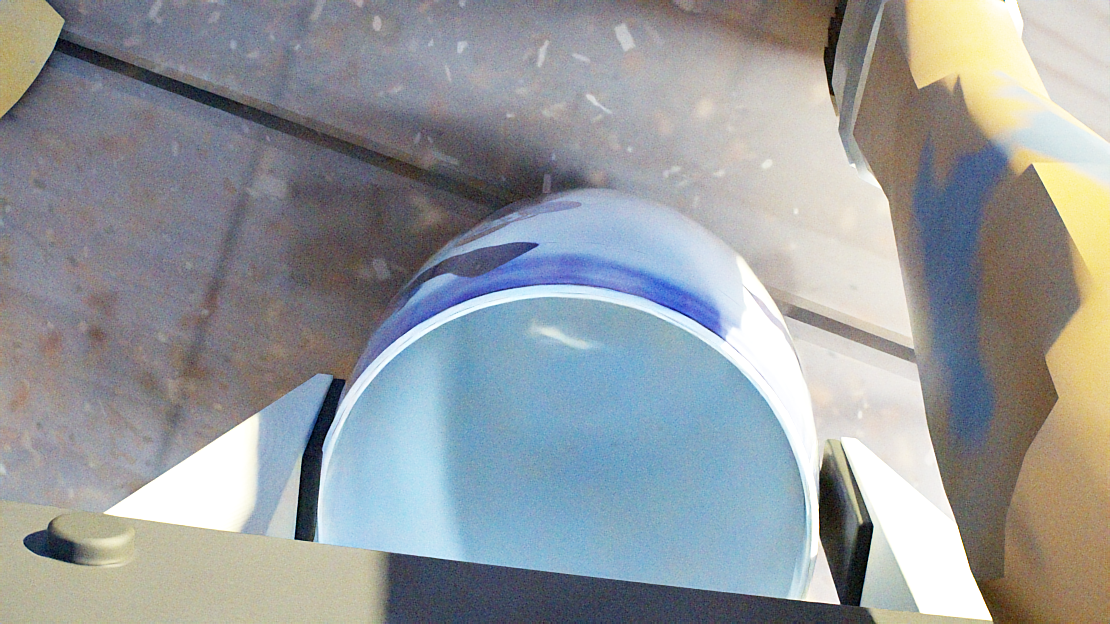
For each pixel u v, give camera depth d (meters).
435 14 0.310
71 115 0.319
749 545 0.278
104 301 0.326
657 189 0.315
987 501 0.119
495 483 0.305
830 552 0.254
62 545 0.144
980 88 0.178
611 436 0.317
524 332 0.316
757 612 0.151
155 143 0.319
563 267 0.240
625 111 0.312
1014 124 0.156
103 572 0.144
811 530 0.239
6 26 0.313
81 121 0.319
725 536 0.287
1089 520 0.112
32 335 0.329
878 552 0.234
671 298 0.238
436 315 0.236
